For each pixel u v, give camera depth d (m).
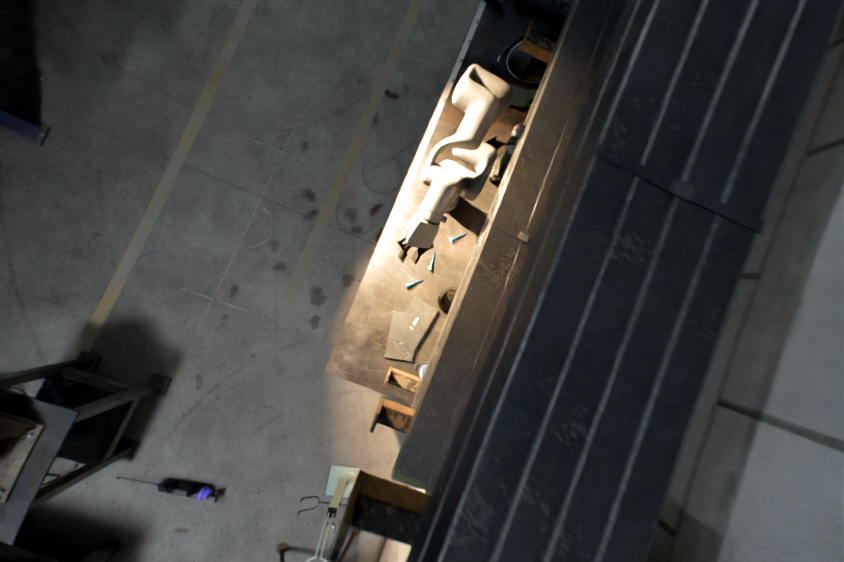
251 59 2.161
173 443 2.047
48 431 1.502
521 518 0.302
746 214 0.337
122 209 2.050
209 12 2.140
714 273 0.332
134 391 1.853
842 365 0.366
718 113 0.337
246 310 2.116
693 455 0.474
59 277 2.003
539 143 0.691
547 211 0.395
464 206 1.404
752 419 0.423
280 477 2.113
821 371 0.380
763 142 0.342
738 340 0.479
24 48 2.017
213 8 2.144
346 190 2.210
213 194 2.111
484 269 0.670
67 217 2.016
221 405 2.084
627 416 0.317
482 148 1.073
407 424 0.685
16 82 2.007
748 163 0.339
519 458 0.303
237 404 2.095
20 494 1.485
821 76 0.527
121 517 2.008
